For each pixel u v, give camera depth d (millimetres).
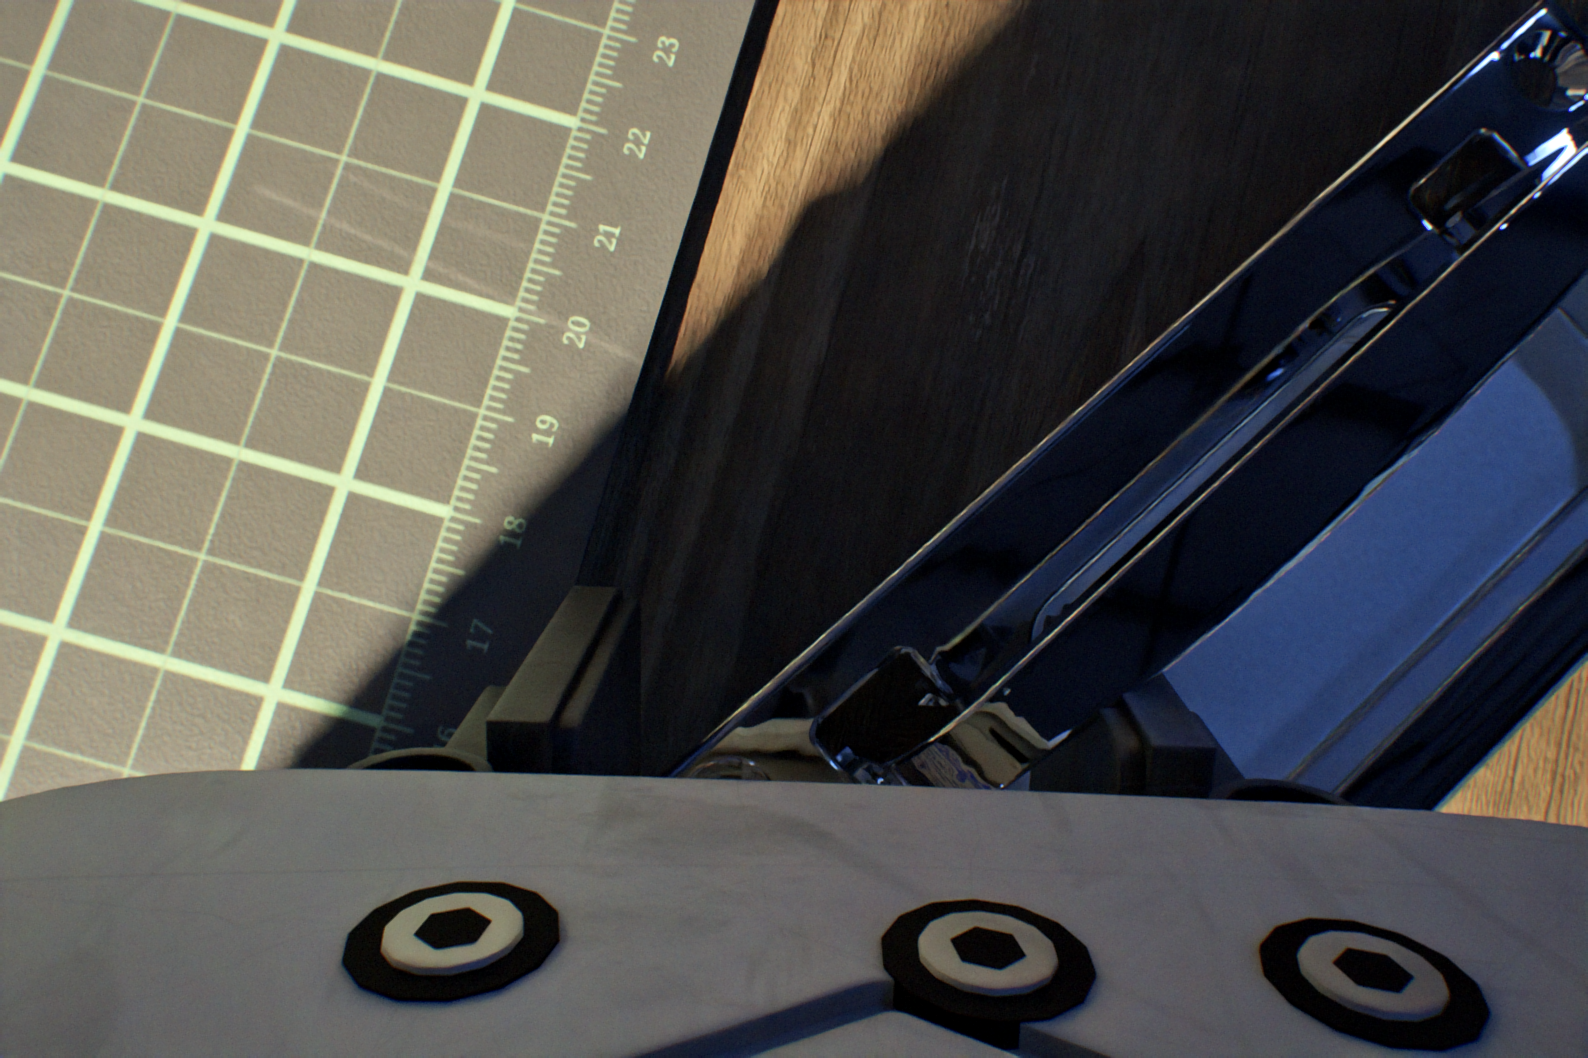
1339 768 145
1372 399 116
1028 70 166
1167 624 112
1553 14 156
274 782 63
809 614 154
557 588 149
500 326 152
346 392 150
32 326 148
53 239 150
